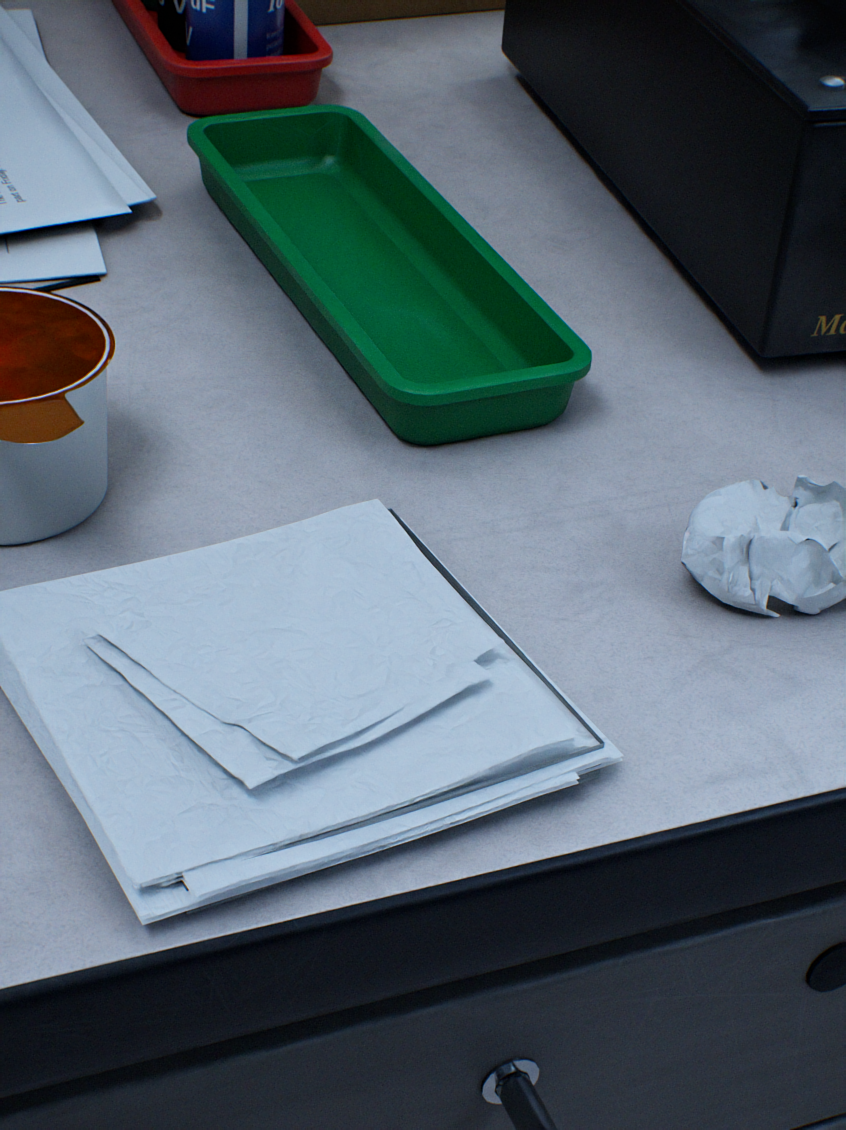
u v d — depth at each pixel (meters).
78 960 0.378
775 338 0.567
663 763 0.437
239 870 0.386
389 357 0.566
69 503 0.484
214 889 0.381
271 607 0.446
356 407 0.548
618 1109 0.556
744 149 0.563
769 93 0.545
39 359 0.473
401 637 0.440
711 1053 0.558
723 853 0.428
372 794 0.404
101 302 0.585
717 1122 0.581
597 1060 0.538
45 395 0.460
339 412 0.545
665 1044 0.546
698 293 0.618
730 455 0.542
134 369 0.556
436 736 0.418
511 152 0.693
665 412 0.558
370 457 0.528
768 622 0.482
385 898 0.398
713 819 0.424
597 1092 0.547
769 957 0.540
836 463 0.543
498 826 0.417
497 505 0.514
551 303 0.605
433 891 0.401
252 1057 0.481
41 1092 0.467
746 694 0.459
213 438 0.530
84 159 0.642
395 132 0.700
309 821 0.396
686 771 0.435
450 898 0.403
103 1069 0.395
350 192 0.651
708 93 0.581
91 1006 0.380
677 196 0.611
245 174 0.653
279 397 0.549
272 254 0.592
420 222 0.615
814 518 0.498
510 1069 0.522
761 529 0.470
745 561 0.474
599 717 0.448
